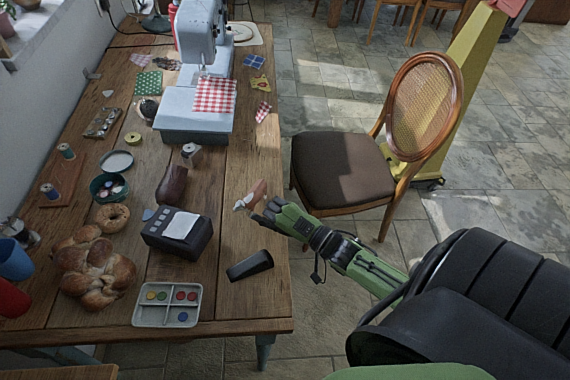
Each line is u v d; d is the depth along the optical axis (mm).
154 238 748
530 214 2011
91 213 841
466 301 166
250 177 972
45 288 714
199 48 995
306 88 2602
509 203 2051
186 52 1003
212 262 792
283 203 719
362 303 1547
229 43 1298
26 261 701
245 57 1385
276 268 799
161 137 1002
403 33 3406
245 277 774
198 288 740
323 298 1543
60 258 690
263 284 770
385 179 1432
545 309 159
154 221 775
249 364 1337
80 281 666
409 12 3765
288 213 706
